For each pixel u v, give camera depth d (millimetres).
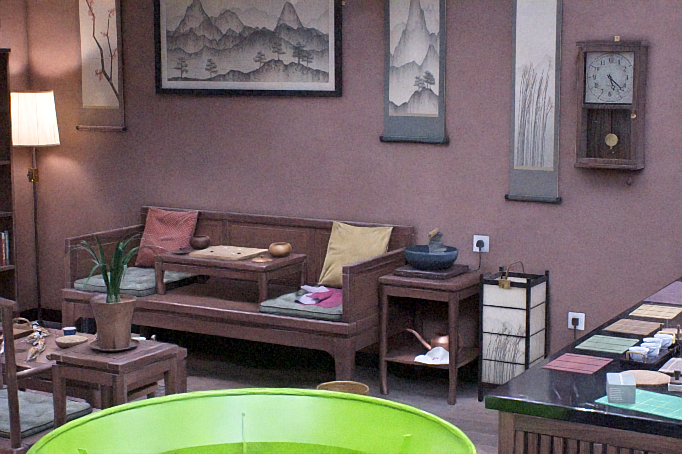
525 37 6119
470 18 6273
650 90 5847
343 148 6754
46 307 8063
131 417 3644
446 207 6477
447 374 6585
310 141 6858
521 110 6183
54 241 7953
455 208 6451
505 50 6198
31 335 5578
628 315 4252
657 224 5910
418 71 6450
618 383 3181
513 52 6161
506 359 6059
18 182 7872
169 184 7409
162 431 3684
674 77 5781
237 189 7156
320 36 6730
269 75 6932
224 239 7166
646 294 5981
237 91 7039
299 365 6885
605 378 3427
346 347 5990
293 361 6976
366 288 6148
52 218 7936
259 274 6363
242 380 6570
